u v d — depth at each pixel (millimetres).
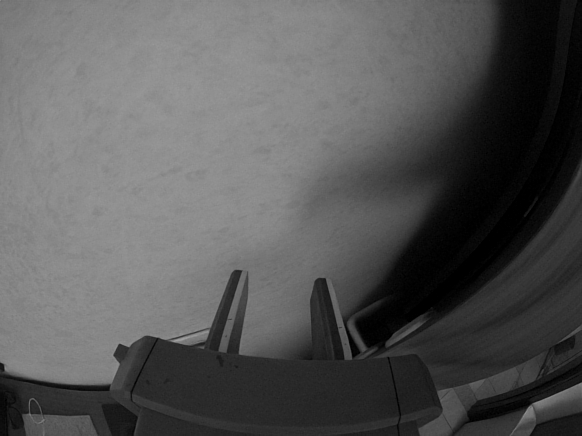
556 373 280
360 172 168
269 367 57
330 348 78
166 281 158
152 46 59
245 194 136
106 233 104
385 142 156
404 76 119
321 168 148
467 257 818
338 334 85
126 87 65
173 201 115
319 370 58
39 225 71
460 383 71
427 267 650
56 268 94
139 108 74
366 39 92
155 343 55
